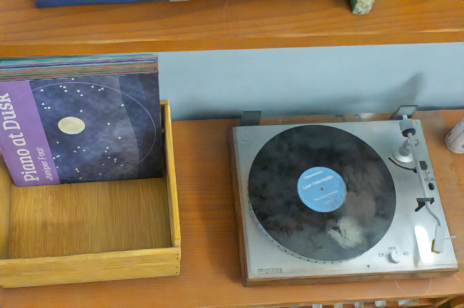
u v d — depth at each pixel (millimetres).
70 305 1124
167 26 724
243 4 741
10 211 1178
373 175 1093
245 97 1287
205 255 1172
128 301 1130
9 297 1128
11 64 954
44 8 731
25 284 1119
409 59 1187
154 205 1191
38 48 717
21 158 1119
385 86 1279
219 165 1257
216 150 1272
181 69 1173
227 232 1194
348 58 1171
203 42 725
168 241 1160
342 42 741
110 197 1196
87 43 714
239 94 1274
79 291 1136
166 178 1206
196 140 1281
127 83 969
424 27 733
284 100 1309
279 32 724
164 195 1201
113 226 1170
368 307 1356
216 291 1142
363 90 1289
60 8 732
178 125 1296
